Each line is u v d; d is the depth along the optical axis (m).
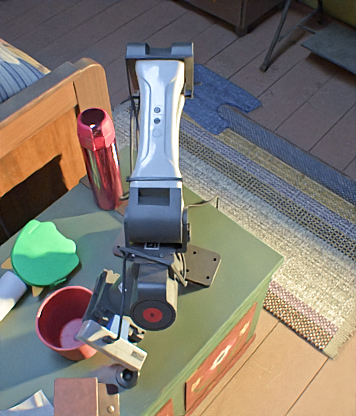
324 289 1.417
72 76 0.972
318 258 1.476
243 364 1.303
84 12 2.256
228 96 1.880
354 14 2.051
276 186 1.632
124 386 0.774
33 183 1.095
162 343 0.827
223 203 1.597
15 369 0.805
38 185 1.112
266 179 1.650
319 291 1.413
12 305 0.849
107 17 2.225
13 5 2.314
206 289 0.882
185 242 0.619
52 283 0.871
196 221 0.967
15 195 1.070
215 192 1.623
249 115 1.834
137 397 0.776
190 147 1.740
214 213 0.977
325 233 1.526
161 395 0.778
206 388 1.134
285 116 1.827
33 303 0.874
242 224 1.549
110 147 0.849
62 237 0.900
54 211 0.989
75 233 0.958
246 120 1.811
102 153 0.847
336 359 1.298
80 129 0.812
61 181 1.170
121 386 0.782
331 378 1.269
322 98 1.879
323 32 1.943
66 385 0.749
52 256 0.877
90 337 0.606
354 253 1.478
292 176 1.654
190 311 0.859
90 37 2.140
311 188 1.623
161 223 0.595
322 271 1.446
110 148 0.851
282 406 1.233
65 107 1.022
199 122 1.804
